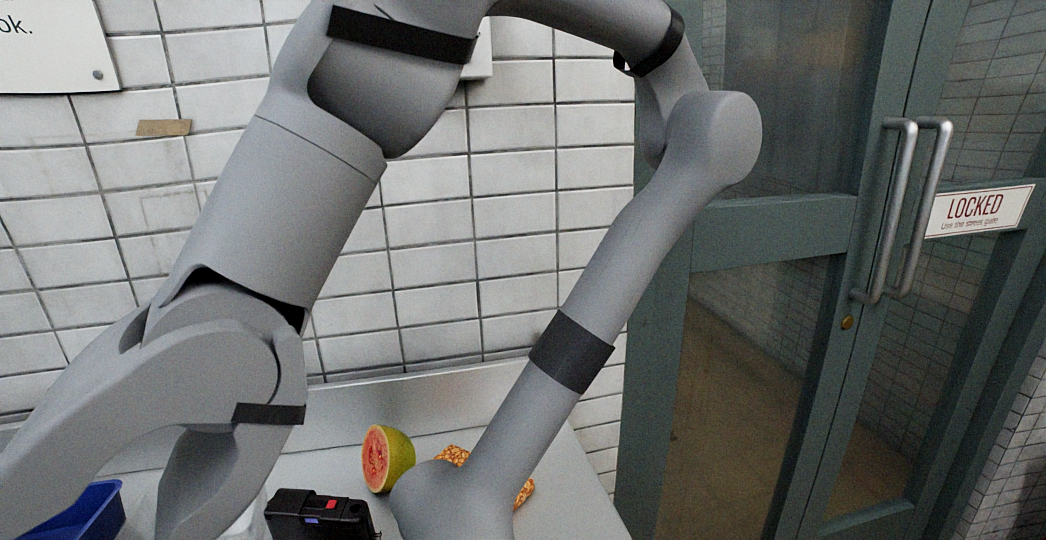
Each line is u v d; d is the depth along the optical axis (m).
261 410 0.193
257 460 0.198
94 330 0.504
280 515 0.409
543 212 0.579
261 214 0.187
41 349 0.498
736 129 0.315
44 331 0.492
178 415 0.175
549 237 0.591
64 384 0.181
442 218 0.555
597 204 0.590
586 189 0.580
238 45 0.446
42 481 0.158
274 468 0.552
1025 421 1.014
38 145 0.434
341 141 0.195
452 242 0.567
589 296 0.330
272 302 0.211
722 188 0.333
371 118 0.209
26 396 0.512
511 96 0.525
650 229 0.327
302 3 0.446
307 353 0.573
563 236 0.594
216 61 0.446
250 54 0.451
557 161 0.561
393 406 0.587
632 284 0.329
